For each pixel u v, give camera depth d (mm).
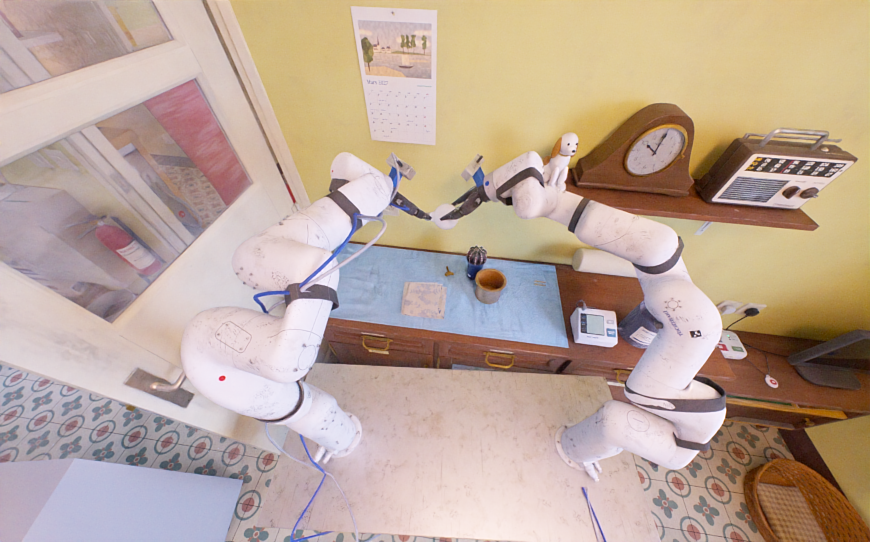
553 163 758
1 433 1549
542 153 861
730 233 986
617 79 697
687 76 674
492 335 974
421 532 703
